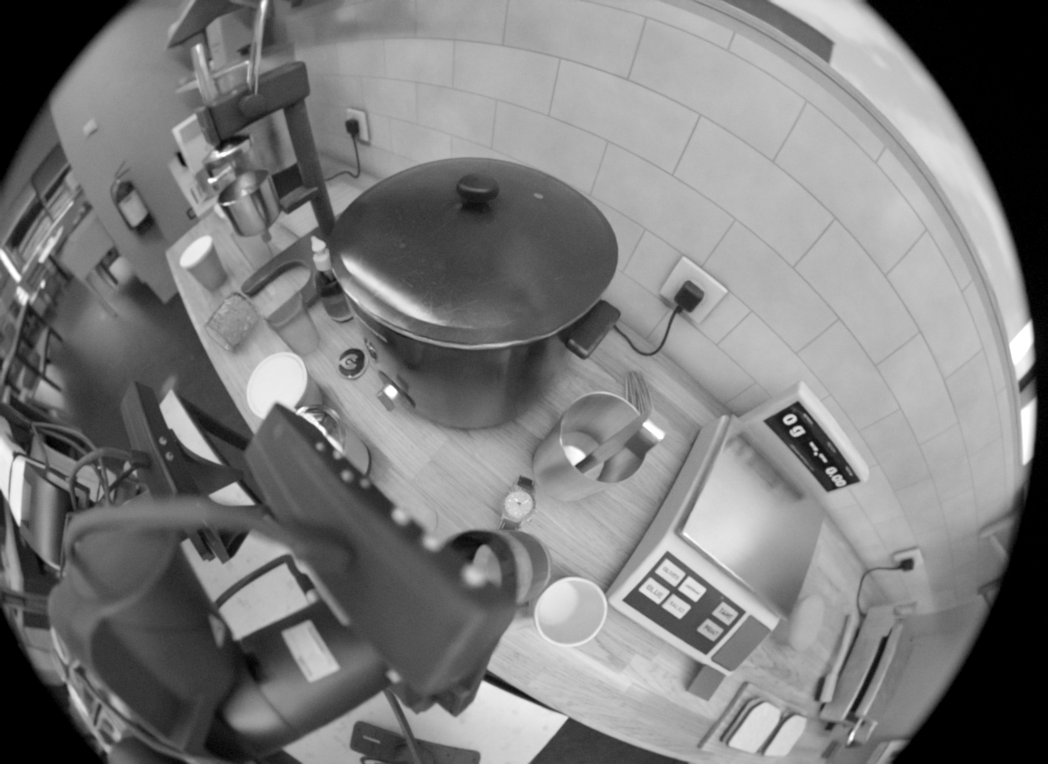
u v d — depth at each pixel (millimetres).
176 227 1329
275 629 102
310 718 78
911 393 214
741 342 440
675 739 292
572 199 350
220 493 437
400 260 282
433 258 281
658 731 304
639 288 521
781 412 366
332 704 87
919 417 209
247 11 265
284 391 408
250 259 605
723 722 287
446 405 396
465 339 269
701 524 359
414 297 273
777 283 332
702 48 175
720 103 220
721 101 217
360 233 299
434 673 57
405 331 272
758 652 356
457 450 479
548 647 373
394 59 409
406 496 445
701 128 263
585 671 358
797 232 264
